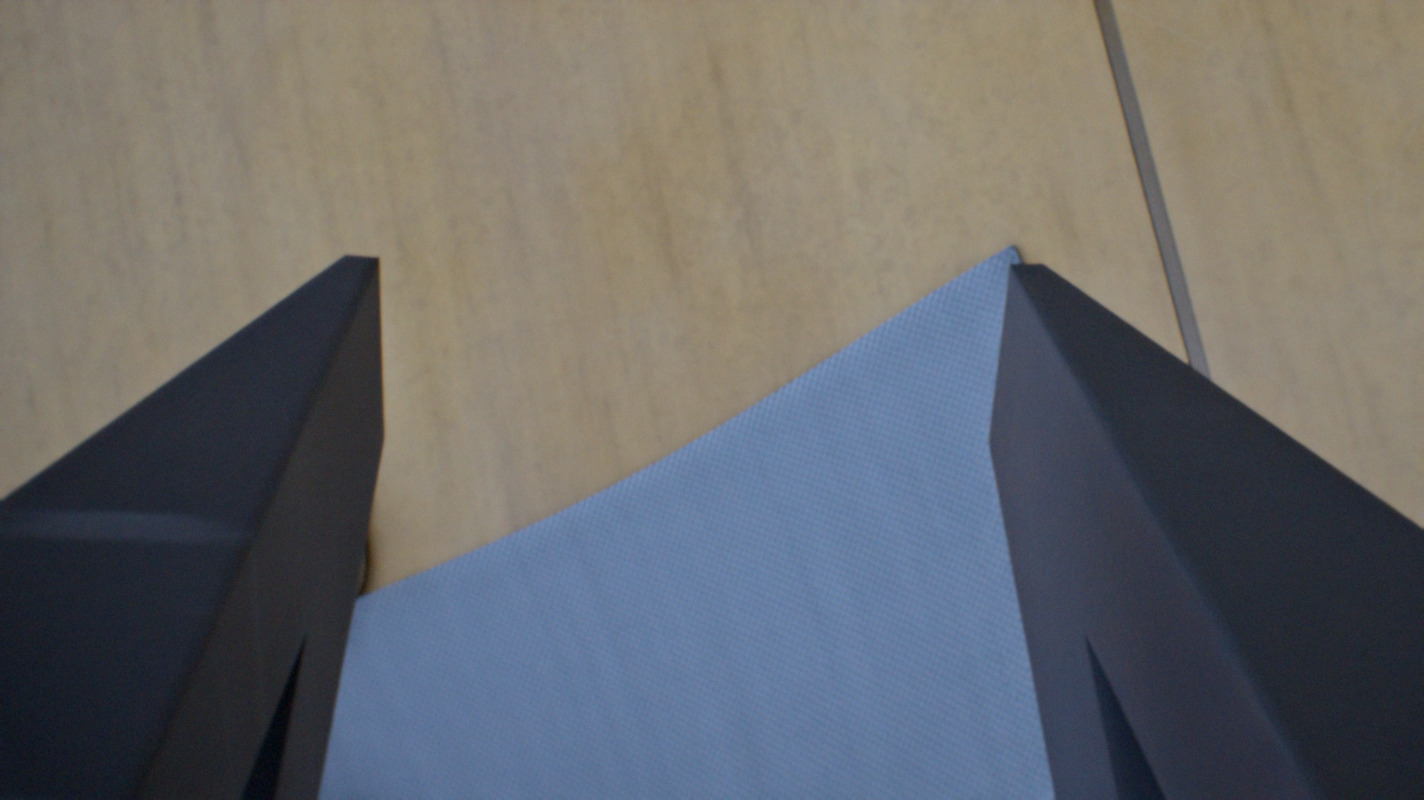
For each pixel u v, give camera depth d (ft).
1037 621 0.427
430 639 1.563
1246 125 1.364
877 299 1.454
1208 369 1.357
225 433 0.375
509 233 1.580
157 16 1.739
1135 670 0.376
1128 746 0.391
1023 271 0.435
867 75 1.476
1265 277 1.348
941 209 1.442
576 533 1.523
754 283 1.493
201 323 1.687
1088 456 0.396
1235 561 0.356
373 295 0.426
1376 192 1.326
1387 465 1.305
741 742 1.456
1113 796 0.389
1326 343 1.328
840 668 1.433
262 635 0.362
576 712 1.509
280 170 1.672
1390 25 1.334
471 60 1.610
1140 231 1.385
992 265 1.418
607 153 1.553
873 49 1.476
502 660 1.537
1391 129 1.326
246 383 0.388
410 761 1.560
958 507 1.409
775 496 1.463
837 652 1.435
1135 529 0.374
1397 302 1.314
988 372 1.411
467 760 1.541
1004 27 1.438
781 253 1.488
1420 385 1.303
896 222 1.455
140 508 0.355
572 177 1.563
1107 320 0.420
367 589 1.597
